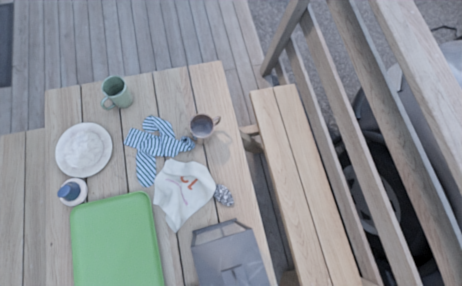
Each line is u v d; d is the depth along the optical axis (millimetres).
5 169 1008
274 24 1752
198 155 715
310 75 1632
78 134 725
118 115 754
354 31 814
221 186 674
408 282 783
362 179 908
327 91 1024
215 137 730
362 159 888
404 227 920
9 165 1013
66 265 635
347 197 1021
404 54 574
